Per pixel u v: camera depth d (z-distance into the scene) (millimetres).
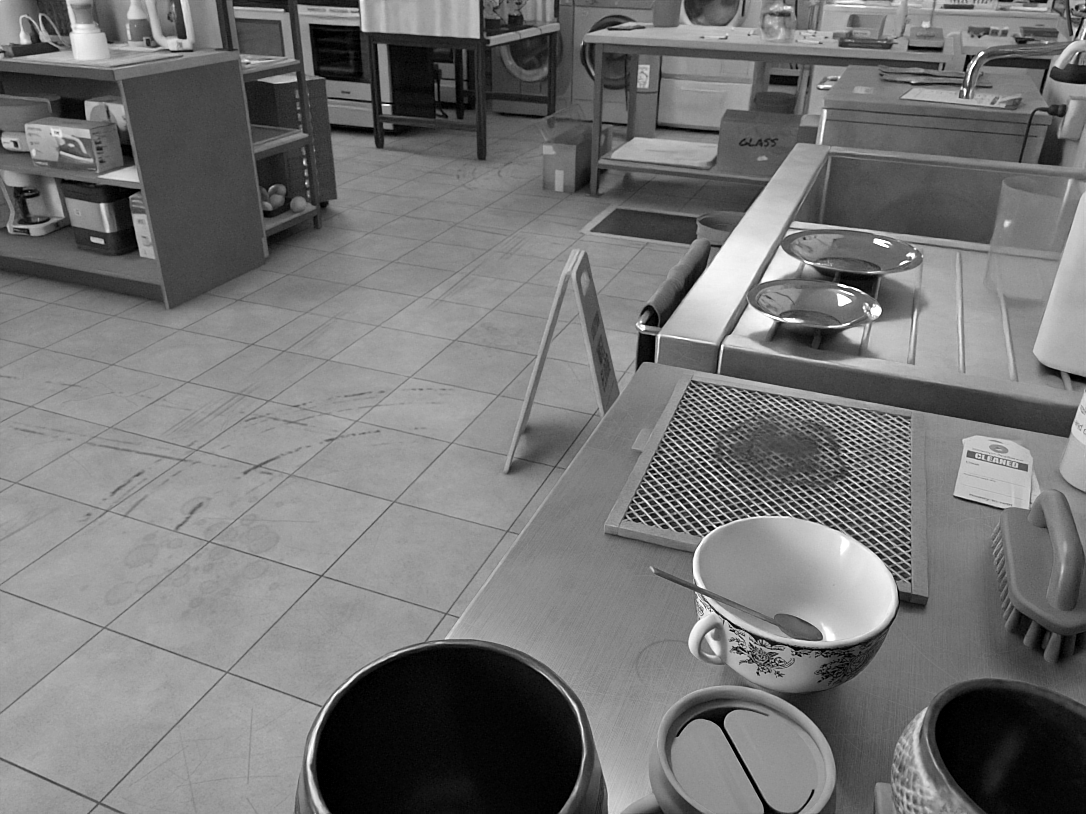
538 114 7049
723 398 920
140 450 2530
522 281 3782
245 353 3113
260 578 2039
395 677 385
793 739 435
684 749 430
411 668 387
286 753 1608
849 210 1994
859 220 1995
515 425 2682
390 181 5251
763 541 624
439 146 6111
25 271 3778
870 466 805
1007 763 329
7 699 1713
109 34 3747
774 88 8563
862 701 567
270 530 2202
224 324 3338
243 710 1695
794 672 524
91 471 2430
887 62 4154
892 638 618
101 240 3630
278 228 4107
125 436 2599
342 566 2081
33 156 3472
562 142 5121
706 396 923
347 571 2065
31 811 1497
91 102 3604
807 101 6588
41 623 1900
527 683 386
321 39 6422
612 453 832
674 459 809
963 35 4355
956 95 2627
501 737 417
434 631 1892
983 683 316
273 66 3863
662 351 1057
